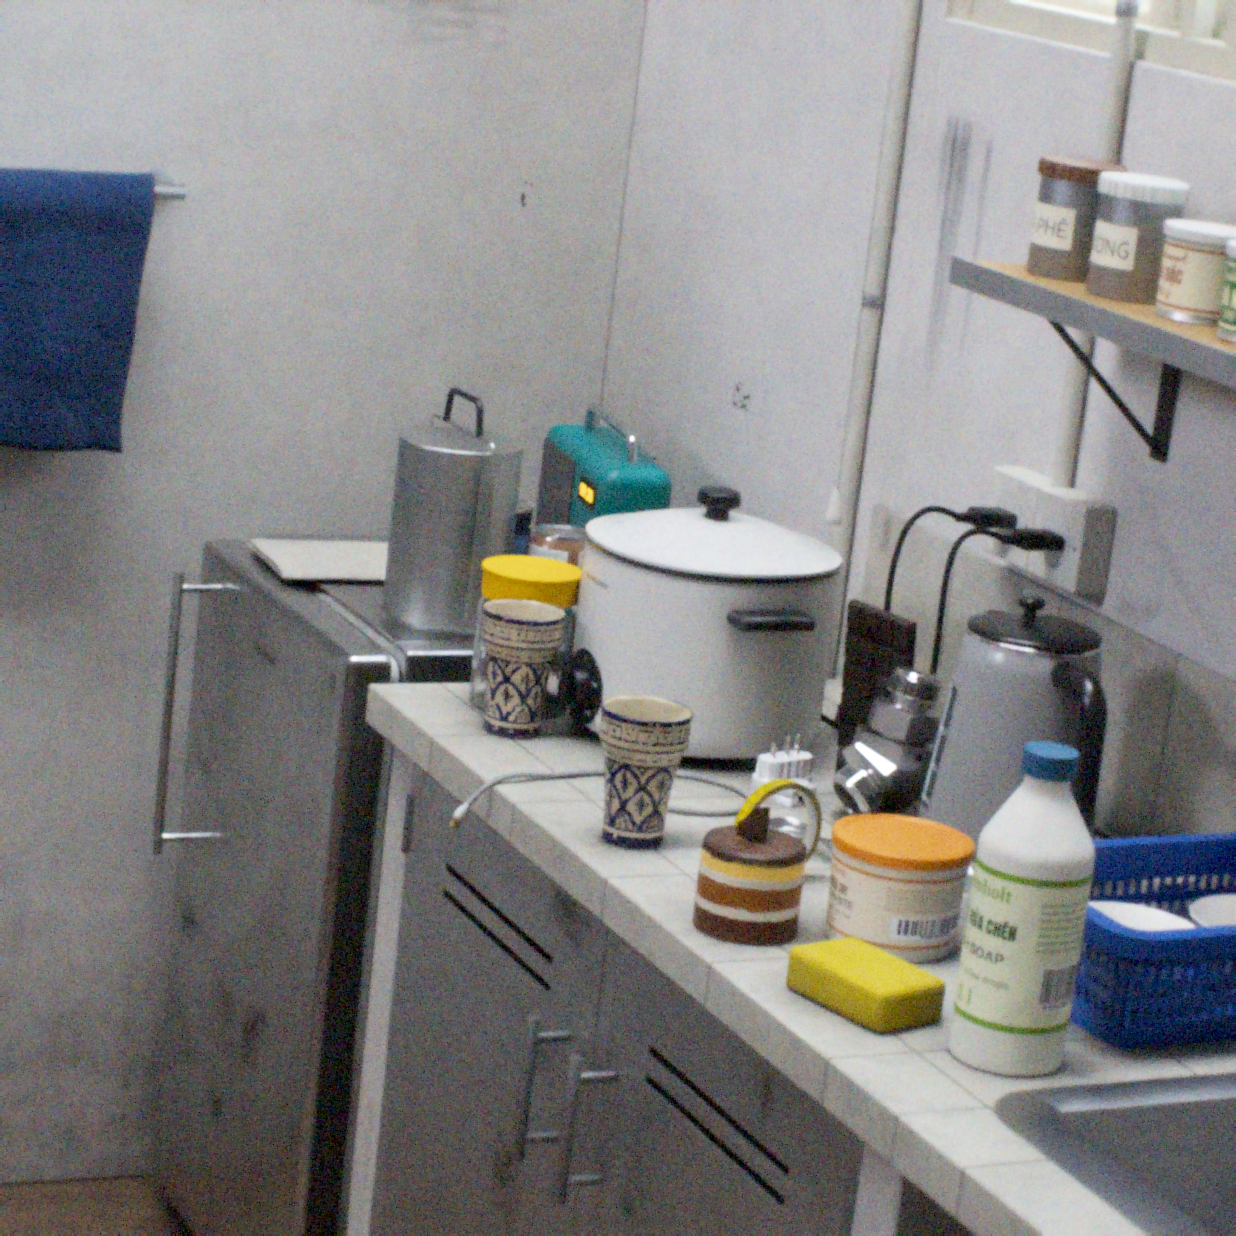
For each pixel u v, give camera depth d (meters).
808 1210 2.545
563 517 3.818
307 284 3.907
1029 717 2.856
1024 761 2.432
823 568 3.142
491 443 3.462
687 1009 2.732
